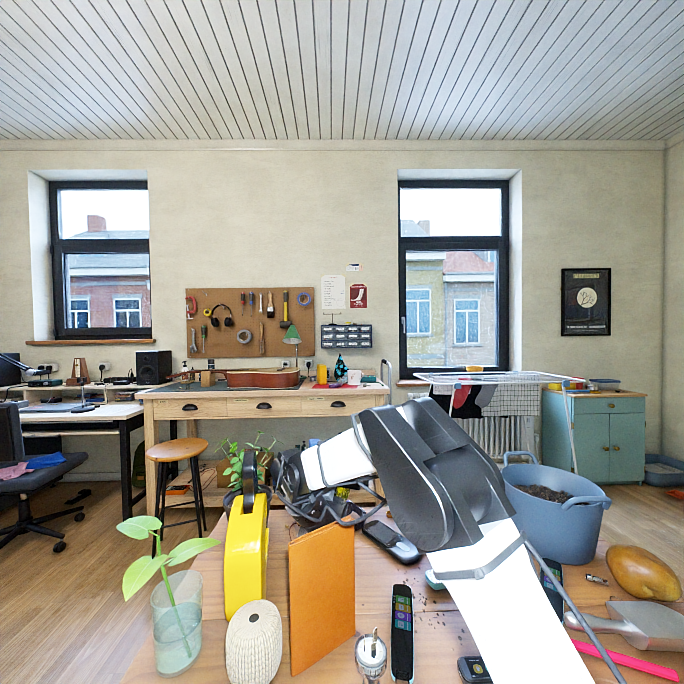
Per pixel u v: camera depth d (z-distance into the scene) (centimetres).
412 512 24.4
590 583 54.3
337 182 255.9
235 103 210.2
